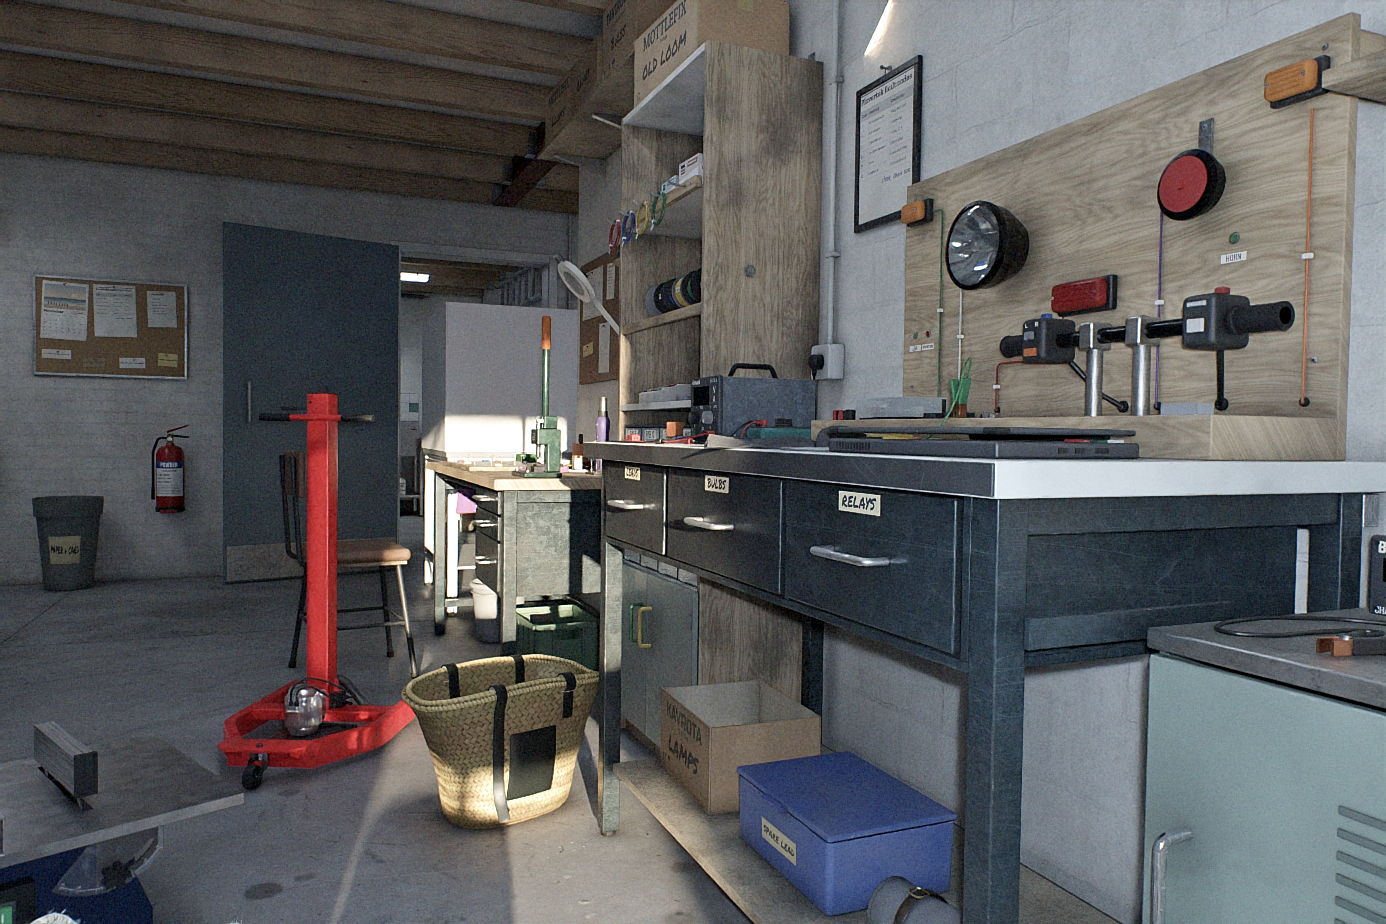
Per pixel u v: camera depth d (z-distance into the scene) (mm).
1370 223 1162
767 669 2354
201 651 3774
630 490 1898
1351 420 1183
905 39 2047
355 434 5805
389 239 6008
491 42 3787
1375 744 715
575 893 1838
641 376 2854
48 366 5298
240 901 1789
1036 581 992
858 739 2214
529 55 3849
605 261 3976
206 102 4470
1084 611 1020
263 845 2030
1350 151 1093
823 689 2360
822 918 1429
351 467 5796
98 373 5394
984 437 1240
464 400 4523
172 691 3199
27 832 1543
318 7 3530
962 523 971
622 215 2814
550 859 1983
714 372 2269
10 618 4362
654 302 2766
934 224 1793
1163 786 889
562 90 3748
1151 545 1057
